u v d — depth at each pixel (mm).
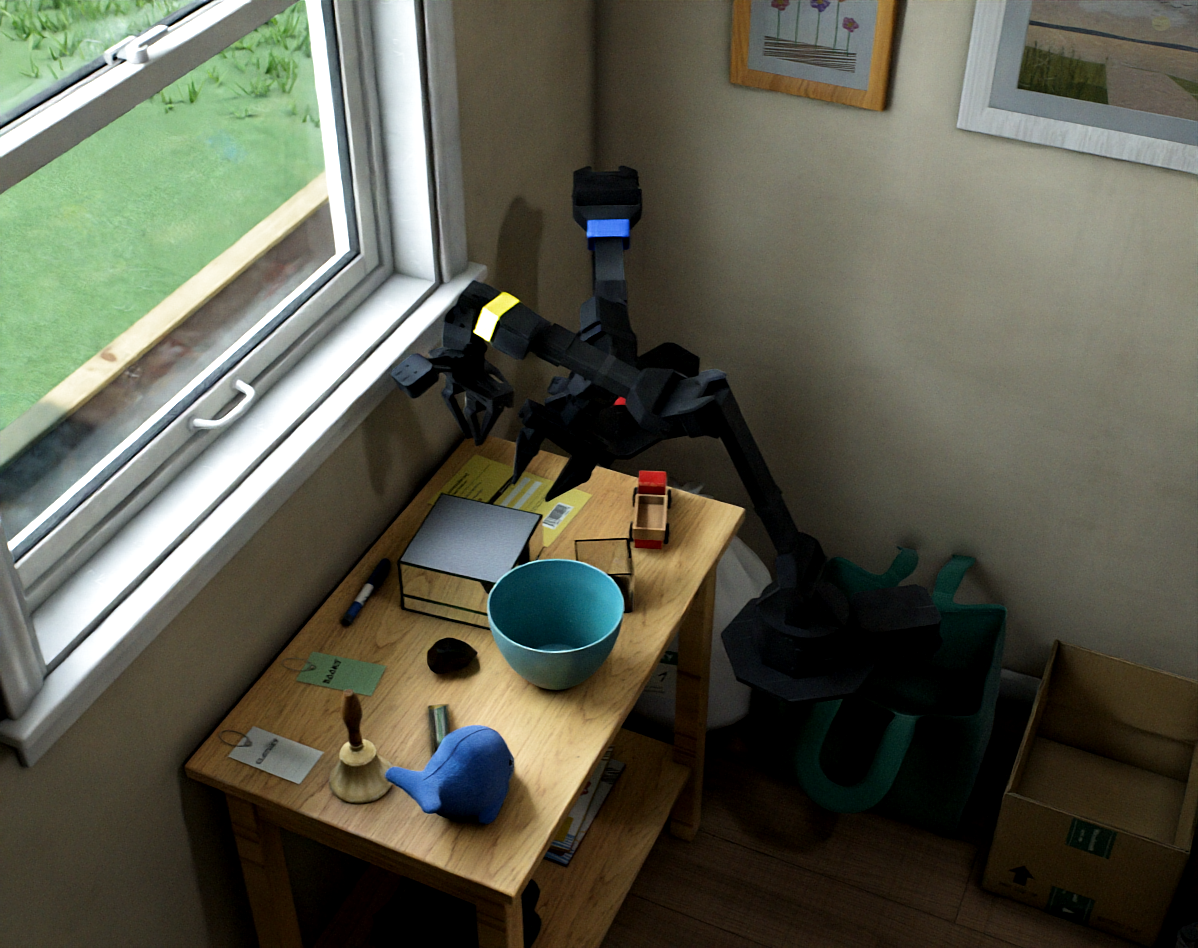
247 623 2103
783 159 2626
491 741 1913
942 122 2466
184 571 1862
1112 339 2558
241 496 1970
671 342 2955
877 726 2813
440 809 1902
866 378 2811
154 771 1989
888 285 2680
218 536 1911
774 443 2990
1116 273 2488
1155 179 2372
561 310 2833
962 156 2485
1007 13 2309
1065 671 2905
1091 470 2721
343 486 2249
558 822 1950
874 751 2828
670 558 2327
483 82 2314
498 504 2425
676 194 2757
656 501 2372
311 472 2127
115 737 1888
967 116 2421
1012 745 3023
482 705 2099
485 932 1997
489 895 1884
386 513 2400
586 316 2169
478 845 1919
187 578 1866
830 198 2630
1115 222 2439
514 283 2611
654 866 2806
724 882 2779
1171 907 2733
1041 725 3015
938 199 2546
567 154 2670
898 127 2503
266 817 2079
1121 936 2680
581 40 2597
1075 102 2343
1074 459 2723
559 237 2735
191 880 2150
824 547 3089
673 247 2826
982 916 2721
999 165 2467
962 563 2924
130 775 1940
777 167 2639
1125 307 2515
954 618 2847
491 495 2442
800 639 2083
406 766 2018
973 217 2538
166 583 1845
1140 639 2887
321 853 2512
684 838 2849
